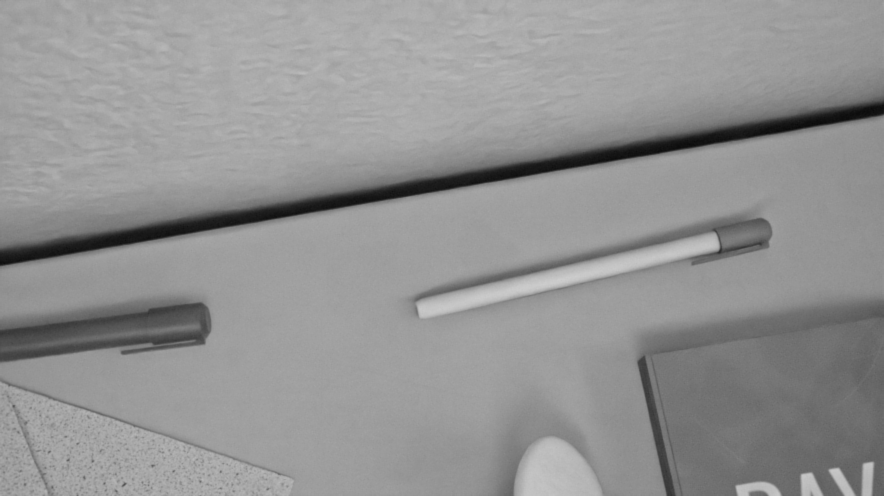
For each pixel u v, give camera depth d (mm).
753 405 411
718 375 414
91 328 418
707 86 418
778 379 414
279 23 307
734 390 413
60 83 318
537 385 428
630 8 339
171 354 429
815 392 413
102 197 414
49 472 415
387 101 375
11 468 413
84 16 284
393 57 342
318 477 418
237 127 373
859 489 404
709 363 415
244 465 418
